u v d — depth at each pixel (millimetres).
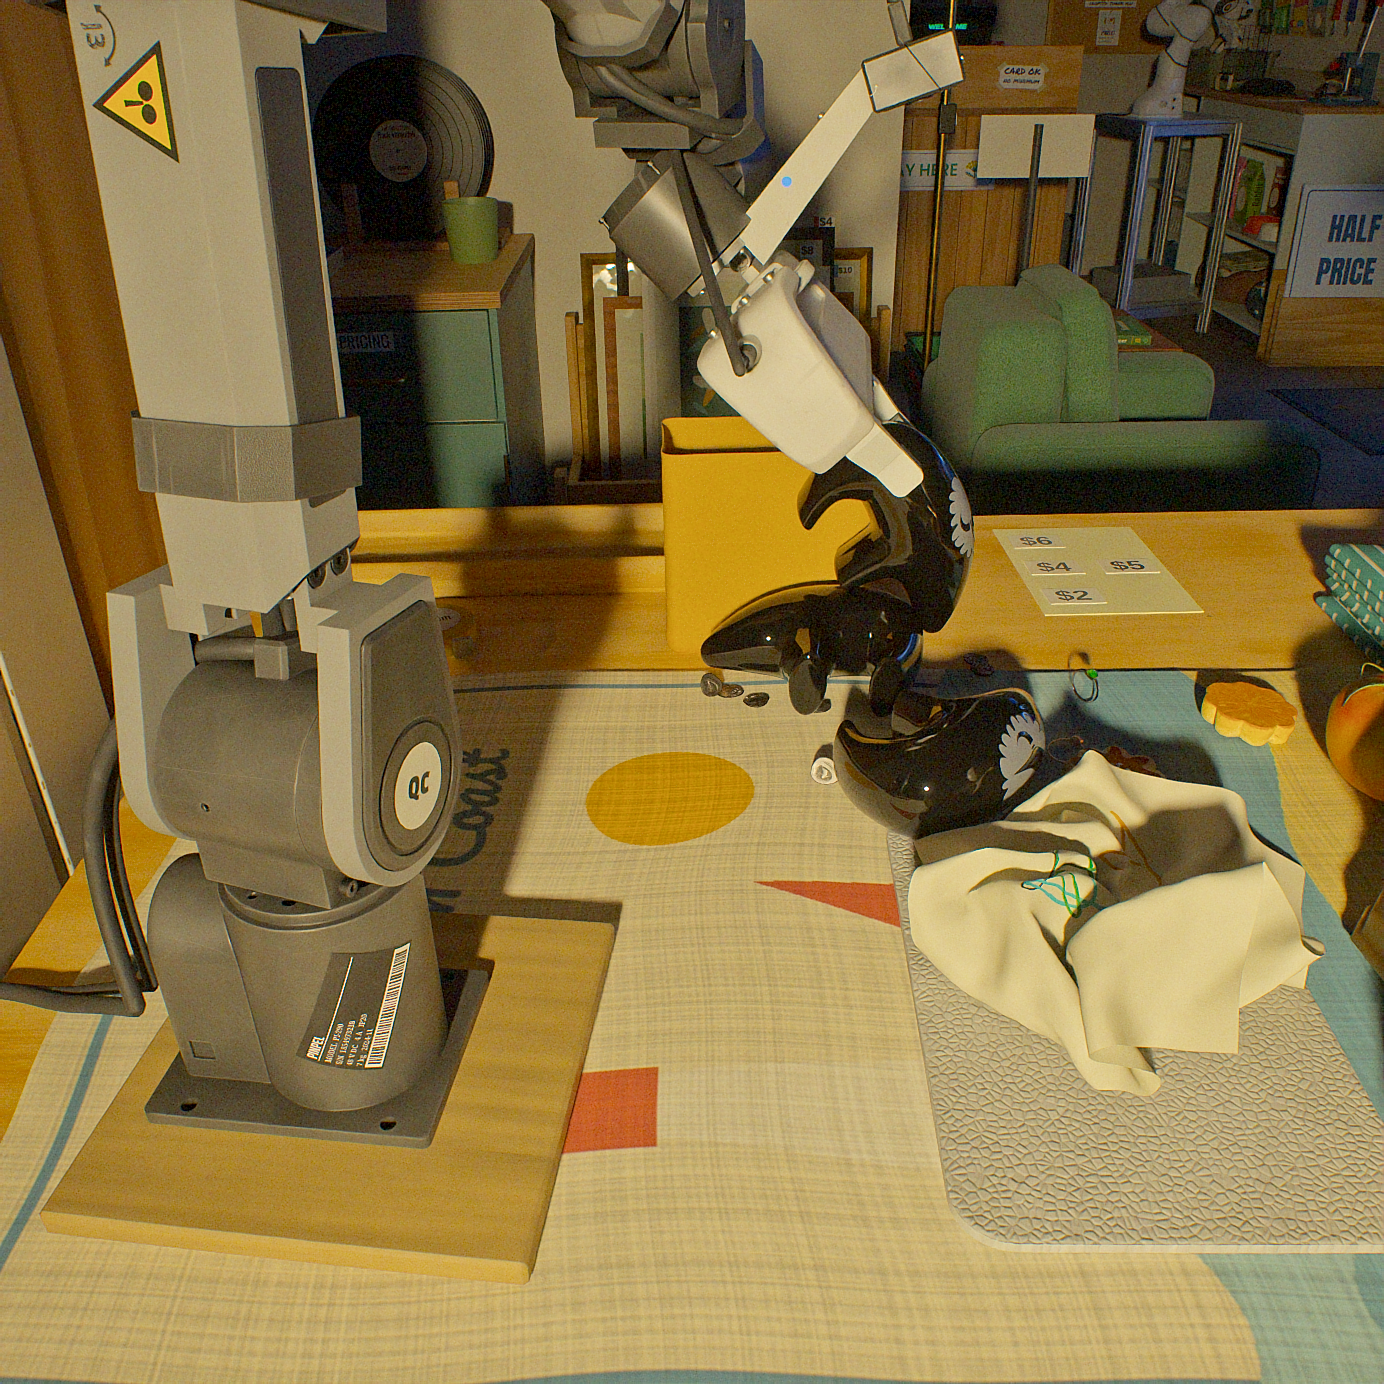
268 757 342
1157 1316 351
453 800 388
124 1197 381
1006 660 705
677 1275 367
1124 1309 353
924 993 464
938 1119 411
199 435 304
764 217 573
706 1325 353
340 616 326
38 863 585
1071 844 486
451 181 2101
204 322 292
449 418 1927
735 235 567
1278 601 767
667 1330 351
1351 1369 335
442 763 373
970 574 810
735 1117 419
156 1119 405
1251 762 605
